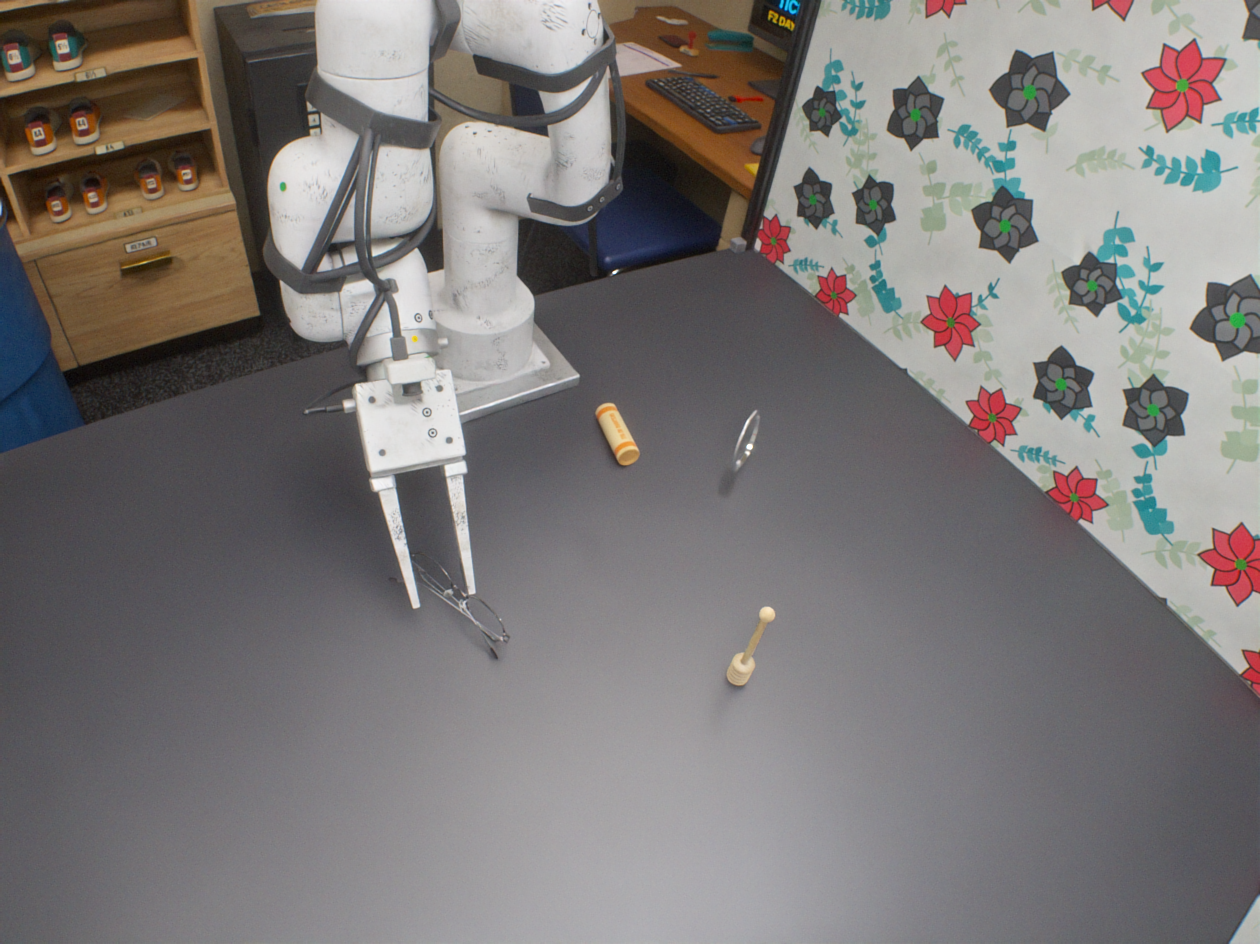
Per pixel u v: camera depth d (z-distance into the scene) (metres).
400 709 0.608
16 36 1.367
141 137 1.582
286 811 0.536
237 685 0.598
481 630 0.670
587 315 1.014
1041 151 0.755
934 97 0.839
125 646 0.602
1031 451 0.893
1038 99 0.736
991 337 0.890
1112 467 0.807
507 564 0.723
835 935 0.527
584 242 1.867
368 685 0.618
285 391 0.841
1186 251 0.663
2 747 0.519
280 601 0.659
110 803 0.511
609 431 0.838
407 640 0.653
